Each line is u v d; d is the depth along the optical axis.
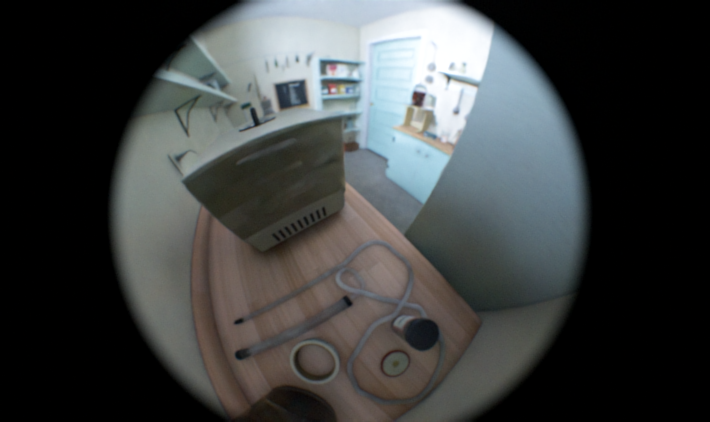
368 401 0.095
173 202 0.186
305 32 0.650
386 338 0.183
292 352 0.149
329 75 1.255
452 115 0.952
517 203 0.098
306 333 0.188
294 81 1.159
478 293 0.200
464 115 0.844
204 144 0.426
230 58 0.482
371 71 1.352
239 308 0.198
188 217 0.242
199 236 0.259
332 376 0.124
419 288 0.243
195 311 0.126
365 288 0.250
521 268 0.103
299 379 0.122
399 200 1.620
